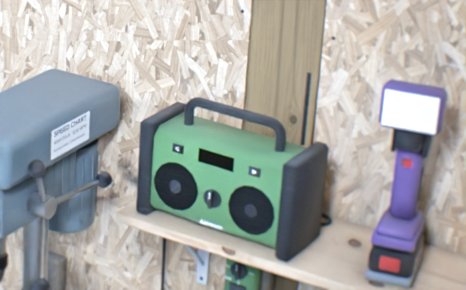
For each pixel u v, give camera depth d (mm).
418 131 2081
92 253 2722
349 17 2270
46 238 2517
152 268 2647
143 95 2548
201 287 2594
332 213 2390
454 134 2220
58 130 2352
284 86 2375
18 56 2691
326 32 2302
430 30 2195
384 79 2265
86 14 2571
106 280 2721
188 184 2293
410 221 2173
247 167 2217
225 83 2441
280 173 2184
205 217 2293
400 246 2131
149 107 2548
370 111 2295
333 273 2190
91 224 2586
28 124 2312
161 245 2620
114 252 2690
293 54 2348
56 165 2431
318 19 2303
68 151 2400
